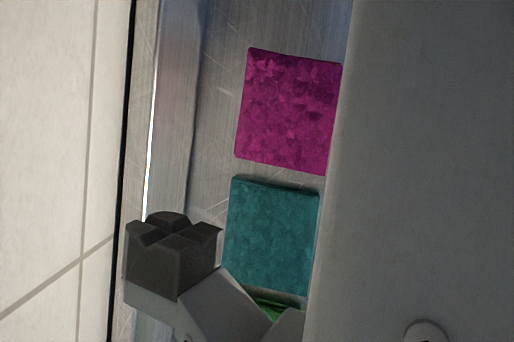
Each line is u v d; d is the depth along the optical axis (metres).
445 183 0.052
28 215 0.206
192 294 0.088
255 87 0.351
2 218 0.189
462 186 0.051
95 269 0.283
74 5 0.216
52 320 0.241
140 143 0.286
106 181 0.278
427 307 0.054
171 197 0.347
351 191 0.058
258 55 0.346
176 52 0.307
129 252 0.089
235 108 0.373
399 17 0.052
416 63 0.052
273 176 0.377
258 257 0.374
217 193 0.389
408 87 0.052
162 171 0.317
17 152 0.192
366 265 0.057
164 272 0.086
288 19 0.354
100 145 0.264
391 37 0.053
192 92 0.358
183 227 0.100
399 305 0.056
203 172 0.388
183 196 0.379
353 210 0.058
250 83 0.351
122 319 0.311
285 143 0.354
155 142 0.295
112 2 0.251
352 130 0.057
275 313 0.380
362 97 0.056
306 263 0.368
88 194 0.259
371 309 0.058
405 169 0.054
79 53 0.226
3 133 0.181
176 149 0.341
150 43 0.274
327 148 0.349
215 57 0.369
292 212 0.363
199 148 0.385
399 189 0.054
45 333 0.236
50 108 0.210
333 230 0.060
